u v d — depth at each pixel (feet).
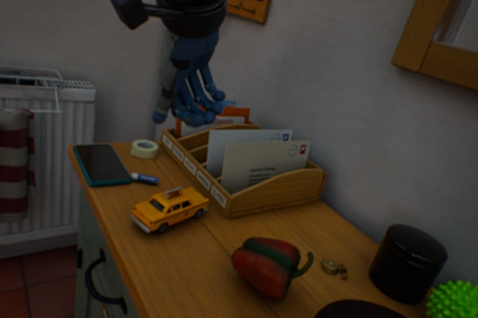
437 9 1.808
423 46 1.876
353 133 2.362
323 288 1.699
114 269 1.953
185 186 2.257
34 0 3.611
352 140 2.371
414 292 1.696
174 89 1.214
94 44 4.119
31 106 3.669
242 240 1.889
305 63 2.669
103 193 1.977
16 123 3.341
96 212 1.885
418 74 1.990
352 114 2.359
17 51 3.732
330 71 2.484
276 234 2.014
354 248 2.073
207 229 1.907
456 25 1.783
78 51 4.059
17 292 4.248
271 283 1.432
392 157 2.147
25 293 4.265
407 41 1.943
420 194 2.022
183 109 1.348
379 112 2.199
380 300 1.717
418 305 1.750
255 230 2.001
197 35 1.059
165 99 1.253
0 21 3.536
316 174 2.361
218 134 2.240
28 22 3.668
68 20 3.860
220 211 2.079
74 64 4.099
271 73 2.984
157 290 1.452
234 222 2.023
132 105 4.731
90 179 2.019
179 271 1.577
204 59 1.279
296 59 2.741
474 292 1.485
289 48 2.795
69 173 4.217
